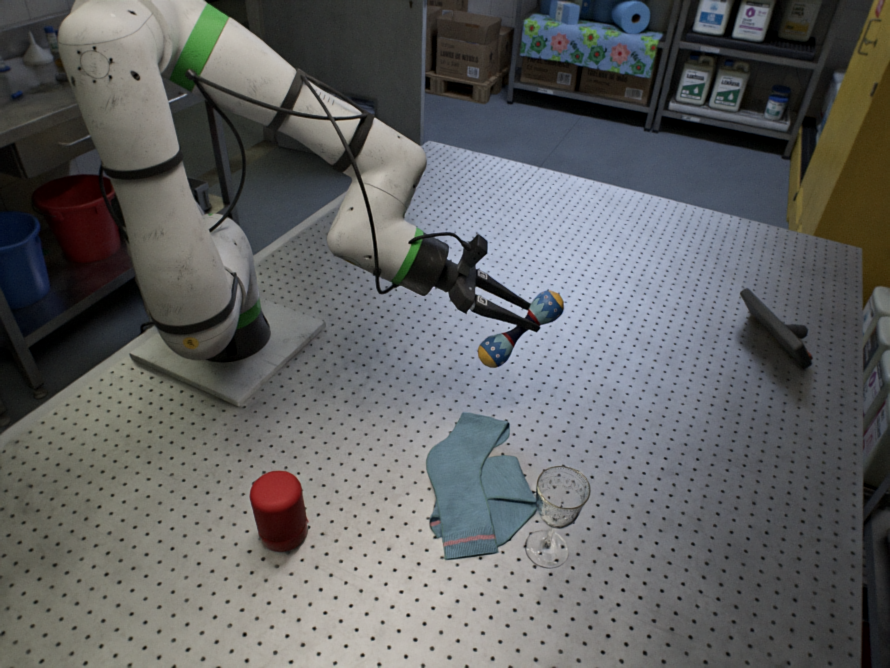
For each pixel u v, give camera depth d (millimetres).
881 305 2287
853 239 2538
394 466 1081
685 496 1057
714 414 1206
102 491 1016
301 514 930
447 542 967
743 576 947
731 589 930
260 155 3904
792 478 1094
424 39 3303
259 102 904
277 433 1126
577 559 959
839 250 1701
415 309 1420
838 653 861
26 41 2400
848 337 1408
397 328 1366
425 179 1919
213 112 2646
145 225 881
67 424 1120
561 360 1308
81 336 2544
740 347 1365
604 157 4096
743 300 1426
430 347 1323
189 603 880
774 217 3569
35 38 2428
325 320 1377
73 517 977
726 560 967
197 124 4246
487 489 1043
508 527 995
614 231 1725
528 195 1866
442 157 2045
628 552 971
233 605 881
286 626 862
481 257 1095
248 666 819
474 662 836
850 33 4106
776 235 1748
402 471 1073
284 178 3682
